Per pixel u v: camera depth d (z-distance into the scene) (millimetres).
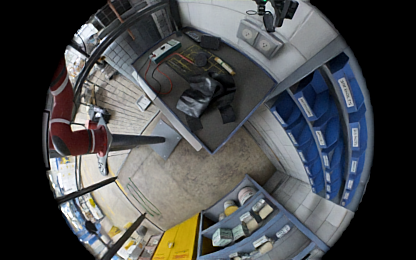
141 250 667
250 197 904
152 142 989
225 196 1221
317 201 343
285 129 344
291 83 184
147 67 377
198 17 275
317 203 327
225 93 364
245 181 1212
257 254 344
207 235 760
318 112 157
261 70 376
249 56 372
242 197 1019
